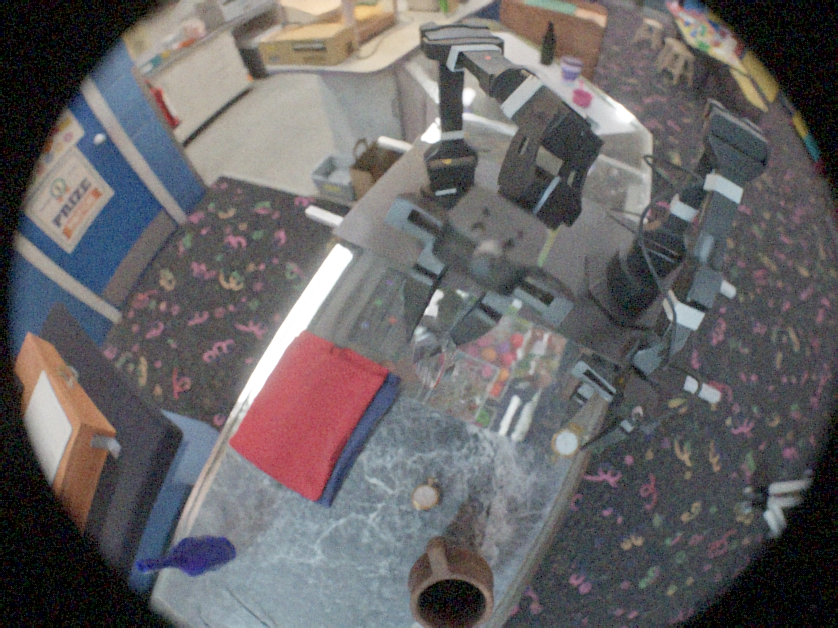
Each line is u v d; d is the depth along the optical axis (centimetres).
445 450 60.7
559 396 157.9
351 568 51.0
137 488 48.3
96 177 133.3
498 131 98.5
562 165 25.9
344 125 190.1
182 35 214.5
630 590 111.6
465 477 58.4
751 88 243.3
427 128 139.0
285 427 59.5
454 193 71.7
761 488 109.9
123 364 169.8
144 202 176.3
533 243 17.5
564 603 113.2
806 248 192.7
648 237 56.6
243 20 224.1
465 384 78.3
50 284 125.0
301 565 50.9
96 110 110.1
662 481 135.3
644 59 324.4
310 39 105.3
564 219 24.1
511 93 26.6
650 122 252.2
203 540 44.7
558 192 21.9
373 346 82.3
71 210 125.1
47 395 44.7
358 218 80.1
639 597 108.7
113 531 43.1
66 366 59.3
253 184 225.9
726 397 149.8
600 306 68.6
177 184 196.0
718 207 34.6
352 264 81.4
